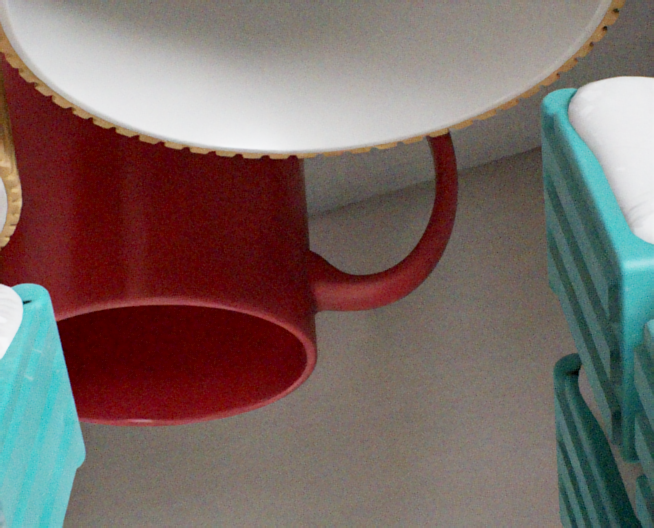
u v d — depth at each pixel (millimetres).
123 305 415
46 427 146
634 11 495
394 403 566
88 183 430
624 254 122
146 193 426
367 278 449
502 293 562
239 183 436
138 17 324
